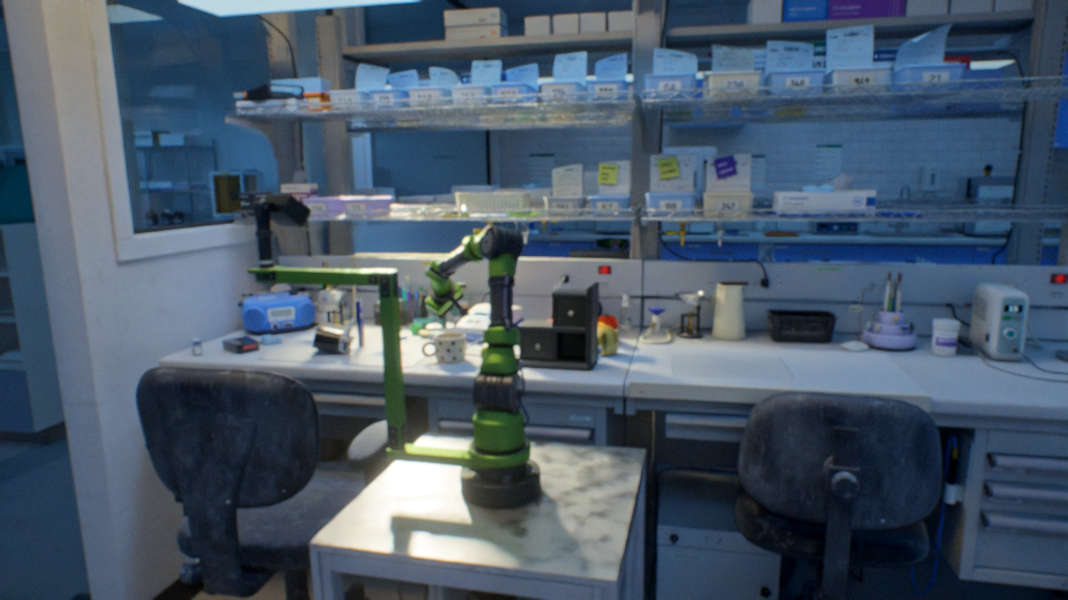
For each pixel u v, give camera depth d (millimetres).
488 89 2164
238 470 1451
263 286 2620
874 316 2106
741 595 2064
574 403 1840
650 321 2400
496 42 2769
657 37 2245
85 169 1826
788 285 2270
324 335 2047
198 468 1453
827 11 2508
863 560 1572
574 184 2287
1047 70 2338
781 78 1943
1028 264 2459
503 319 1403
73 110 1785
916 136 5098
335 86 2877
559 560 1178
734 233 2202
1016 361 1924
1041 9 2313
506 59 5619
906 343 2033
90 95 1835
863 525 1548
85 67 1817
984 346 1981
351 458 1578
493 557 1189
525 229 2354
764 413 1580
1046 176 2396
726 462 2431
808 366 1880
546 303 2466
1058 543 1673
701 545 2061
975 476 1672
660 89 2007
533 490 1397
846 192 2014
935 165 5107
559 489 1446
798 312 2243
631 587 1686
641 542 1658
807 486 1568
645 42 2256
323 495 1797
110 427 1931
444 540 1247
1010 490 1643
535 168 5732
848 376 1783
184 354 2111
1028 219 1859
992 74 2458
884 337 2043
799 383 1729
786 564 2355
